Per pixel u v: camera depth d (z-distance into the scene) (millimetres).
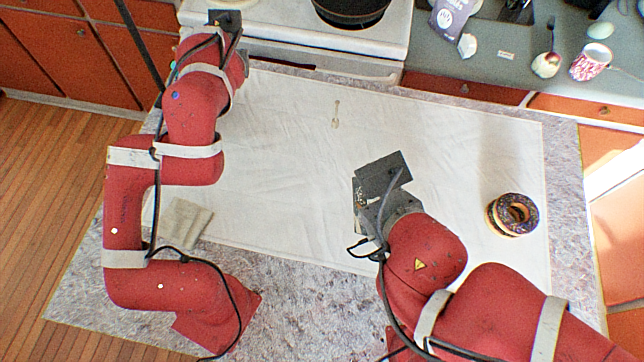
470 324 392
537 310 369
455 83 1354
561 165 1018
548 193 979
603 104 1310
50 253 1785
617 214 1676
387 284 465
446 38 1310
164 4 1385
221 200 944
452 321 407
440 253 437
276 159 1002
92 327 803
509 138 1053
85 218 1868
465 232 923
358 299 845
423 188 974
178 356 1601
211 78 587
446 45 1308
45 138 2071
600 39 1342
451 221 935
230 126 1046
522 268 886
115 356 1594
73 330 1636
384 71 1256
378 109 1086
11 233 1824
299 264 877
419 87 1406
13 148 2038
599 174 1693
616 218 1678
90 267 861
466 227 929
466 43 1240
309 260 881
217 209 933
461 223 933
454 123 1071
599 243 1756
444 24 1278
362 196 672
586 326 359
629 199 1623
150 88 1854
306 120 1062
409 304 440
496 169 1006
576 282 875
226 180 970
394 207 536
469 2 1177
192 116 532
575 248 913
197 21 1243
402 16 1274
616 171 1651
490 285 396
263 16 1256
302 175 982
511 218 874
